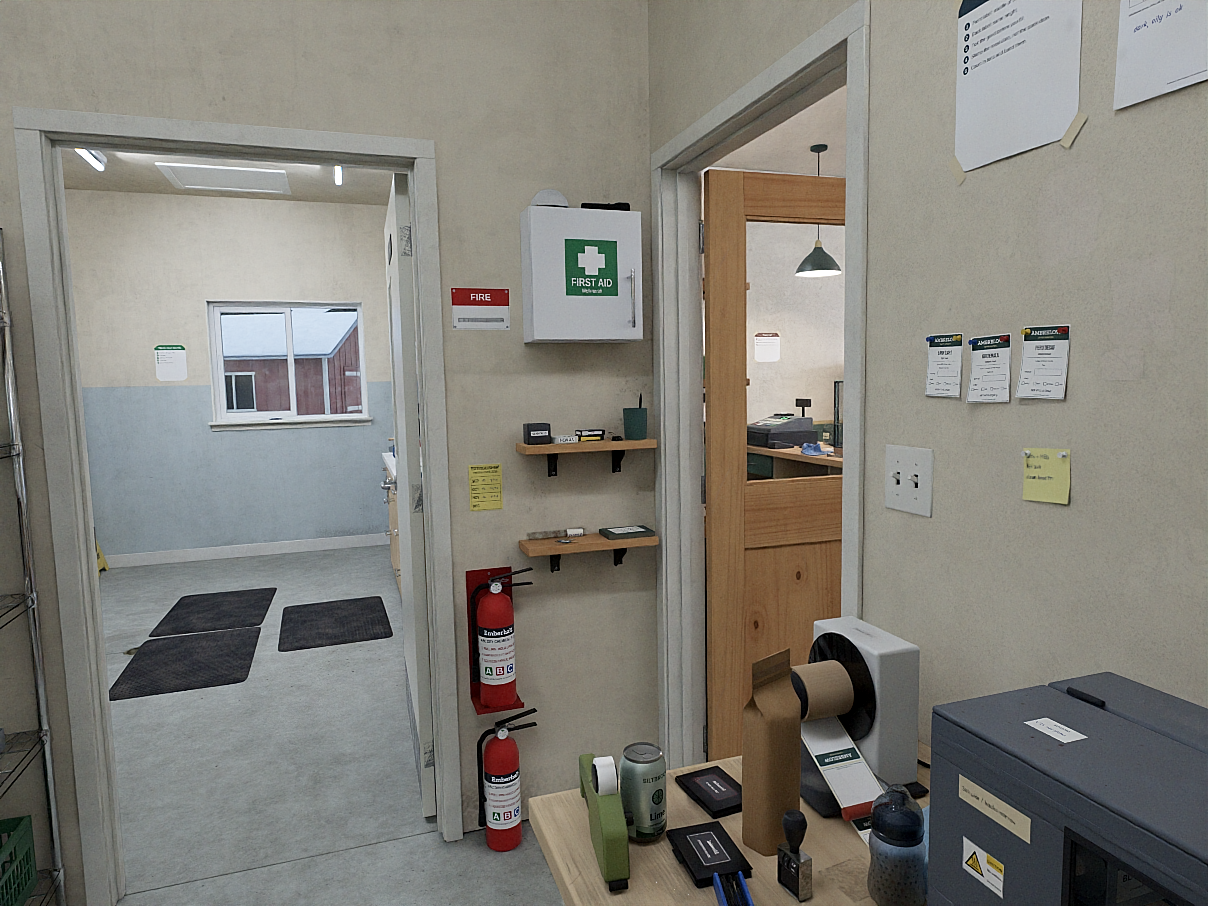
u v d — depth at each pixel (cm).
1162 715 76.8
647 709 254.1
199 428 612.5
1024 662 113.6
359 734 307.2
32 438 191.1
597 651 246.3
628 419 233.1
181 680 364.6
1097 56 98.1
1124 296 96.3
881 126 137.1
